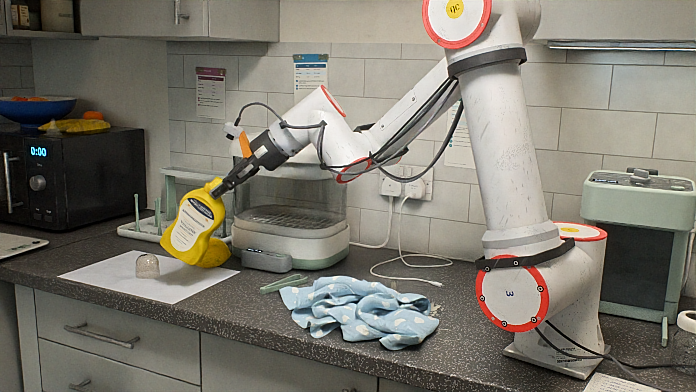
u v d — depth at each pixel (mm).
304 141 1262
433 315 1268
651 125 1383
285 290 1339
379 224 1719
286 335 1164
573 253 987
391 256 1649
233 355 1278
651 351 1132
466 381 1019
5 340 1593
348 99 1693
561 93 1453
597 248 1017
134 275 1456
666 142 1376
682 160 1368
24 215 1803
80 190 1801
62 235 1763
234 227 1578
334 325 1204
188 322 1264
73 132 1786
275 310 1275
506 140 925
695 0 1032
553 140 1479
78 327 1435
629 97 1392
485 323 1237
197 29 1478
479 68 929
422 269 1552
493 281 946
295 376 1218
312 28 1713
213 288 1388
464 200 1601
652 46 1133
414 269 1550
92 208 1848
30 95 2219
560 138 1472
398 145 1257
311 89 1735
